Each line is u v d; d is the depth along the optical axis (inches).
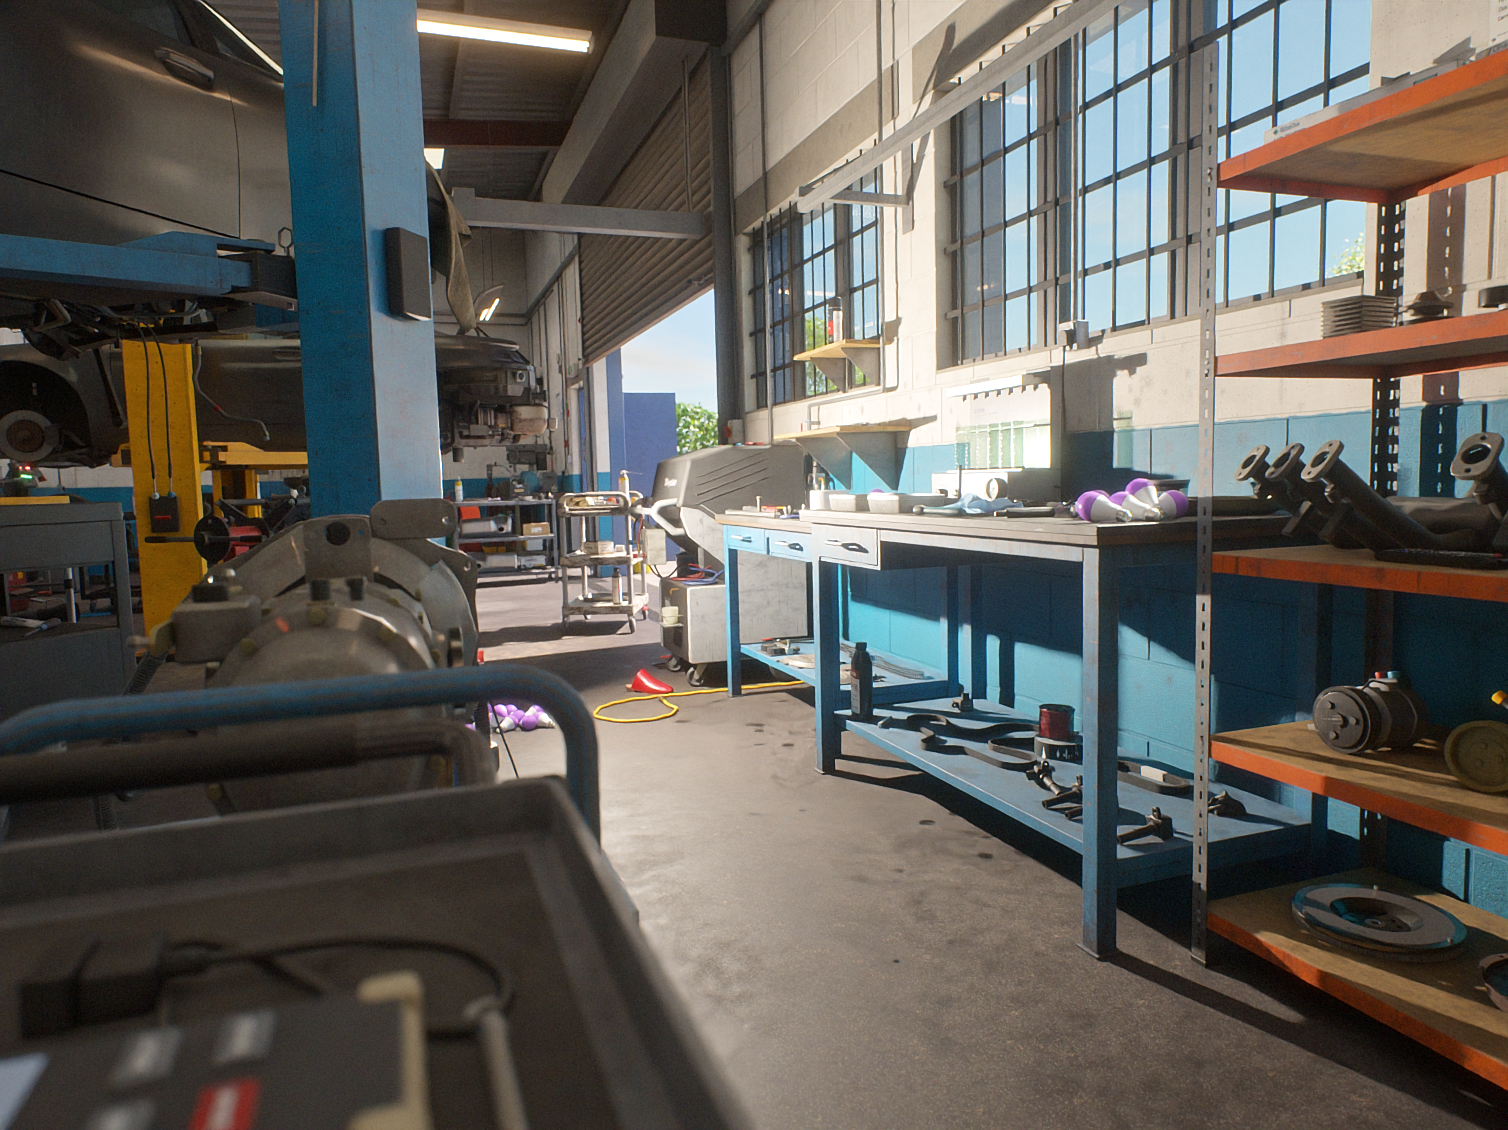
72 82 102.51
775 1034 69.90
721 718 162.86
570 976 16.32
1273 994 73.45
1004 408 126.74
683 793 124.32
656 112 270.86
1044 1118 60.06
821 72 183.29
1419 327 58.87
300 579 49.34
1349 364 78.97
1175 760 107.78
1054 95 122.74
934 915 88.09
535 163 467.49
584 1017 15.06
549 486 487.24
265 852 20.76
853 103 171.22
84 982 15.10
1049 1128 59.14
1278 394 92.77
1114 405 113.84
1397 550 64.36
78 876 19.62
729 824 112.71
